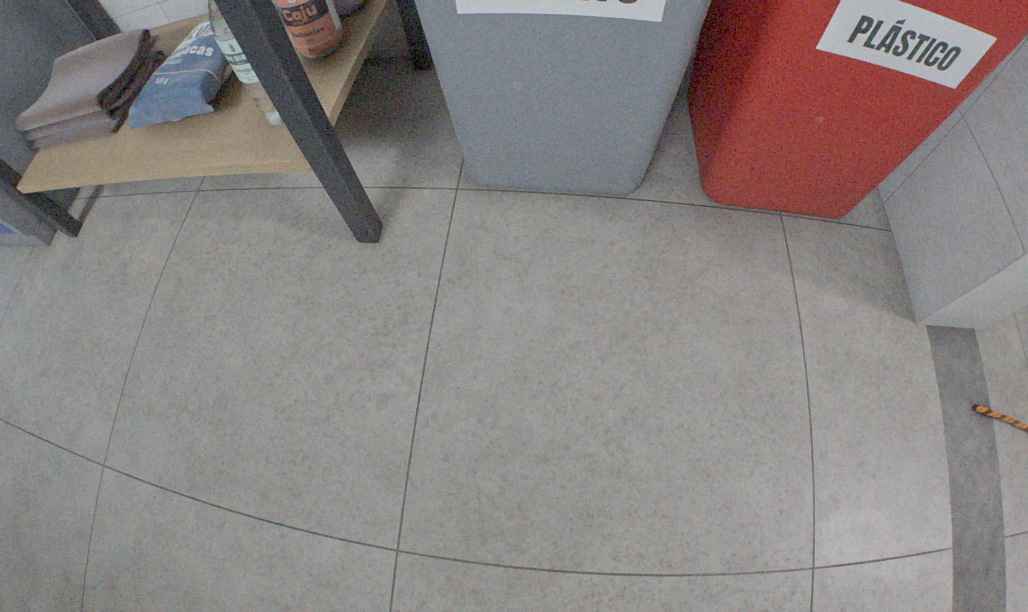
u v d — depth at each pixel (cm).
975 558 36.1
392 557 42.7
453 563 42.3
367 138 66.0
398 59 73.9
